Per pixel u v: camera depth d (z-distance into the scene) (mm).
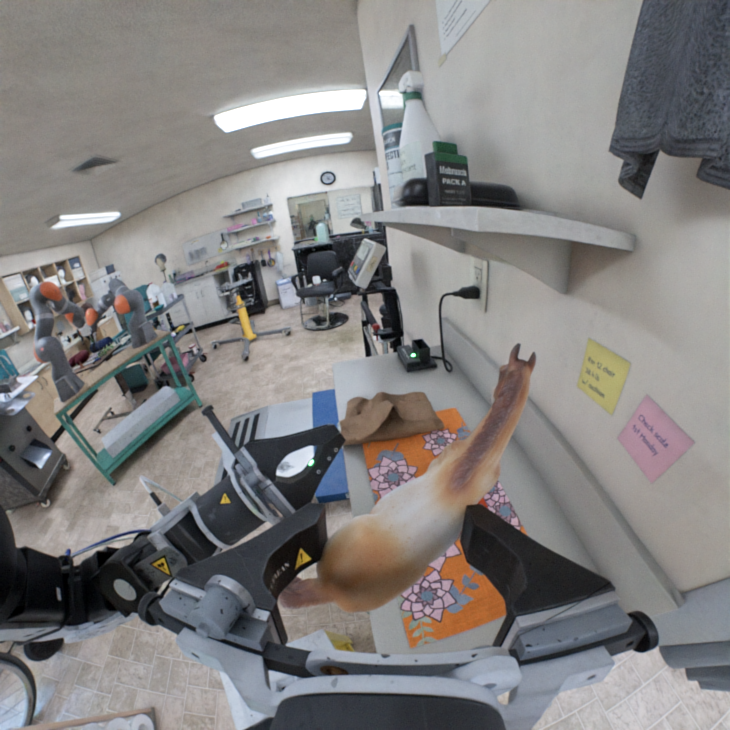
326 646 444
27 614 72
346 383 704
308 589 112
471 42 216
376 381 696
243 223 3541
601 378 257
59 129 597
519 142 258
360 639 737
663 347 158
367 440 514
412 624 243
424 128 308
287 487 228
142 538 205
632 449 207
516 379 132
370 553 110
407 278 1058
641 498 187
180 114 1020
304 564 113
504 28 158
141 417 1715
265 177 3215
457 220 174
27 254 1740
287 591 121
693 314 120
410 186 281
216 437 221
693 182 86
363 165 3329
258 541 100
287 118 1633
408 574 105
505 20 150
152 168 1681
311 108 1414
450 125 398
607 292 220
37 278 1870
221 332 3712
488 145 326
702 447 120
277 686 340
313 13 511
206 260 3760
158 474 1539
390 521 122
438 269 735
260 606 63
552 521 317
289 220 3684
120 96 624
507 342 481
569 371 321
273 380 2393
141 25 352
